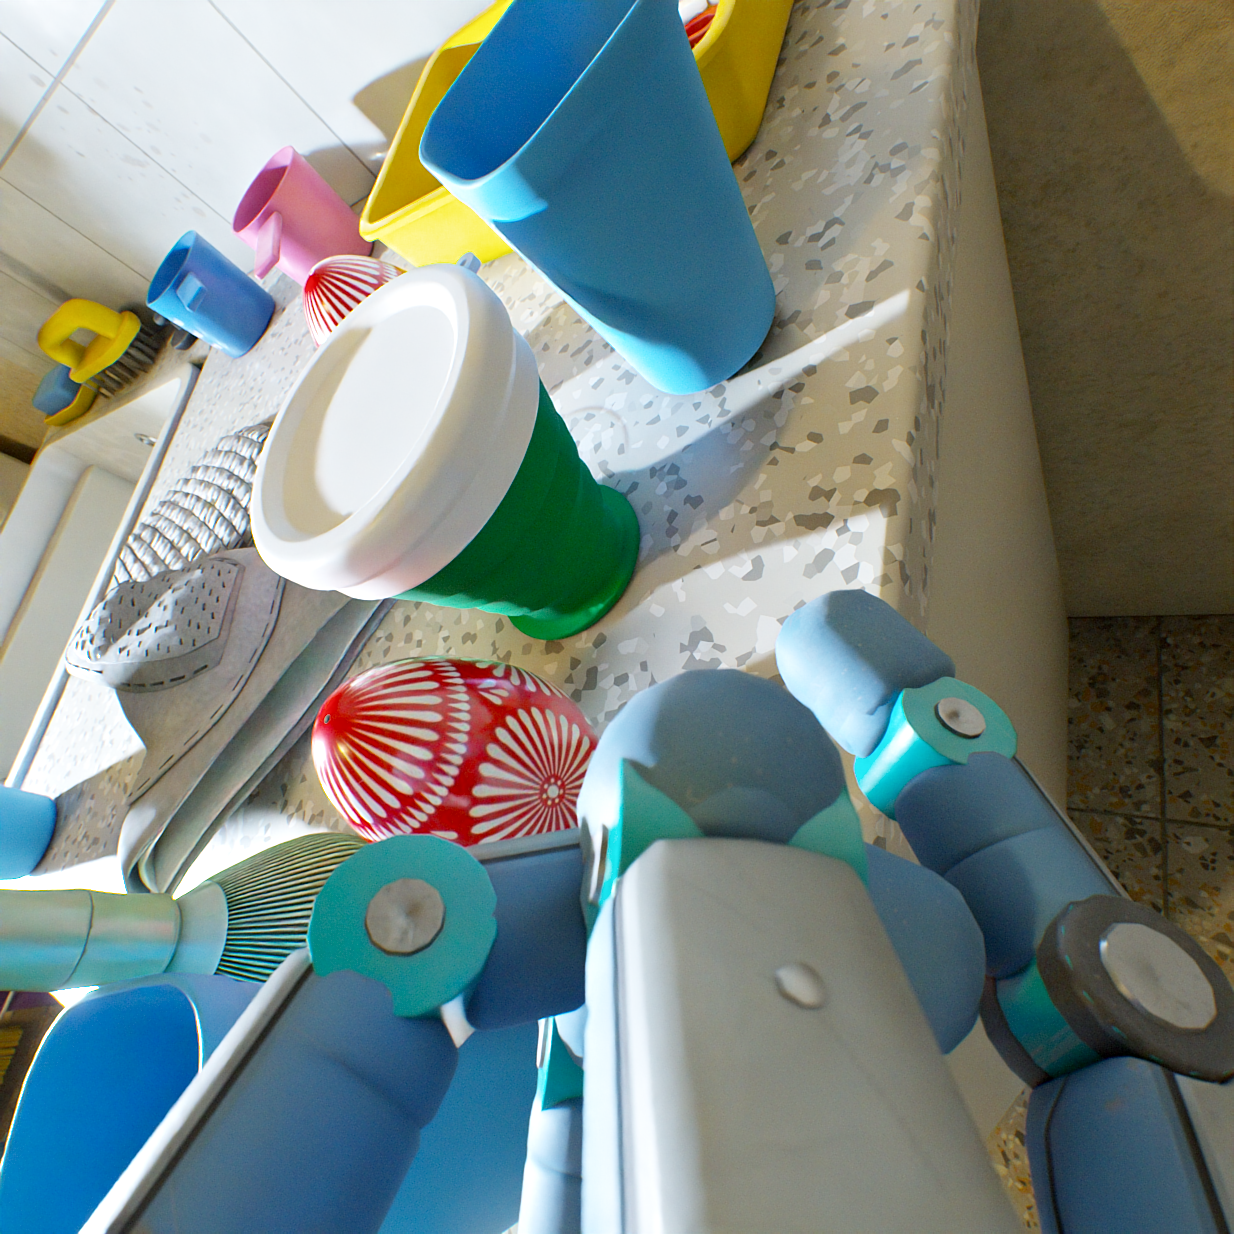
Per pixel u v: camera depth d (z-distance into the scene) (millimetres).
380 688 145
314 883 206
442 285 166
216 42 404
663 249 180
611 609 222
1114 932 62
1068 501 673
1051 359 512
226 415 495
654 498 228
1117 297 453
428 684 149
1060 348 501
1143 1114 53
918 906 60
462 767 145
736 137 253
